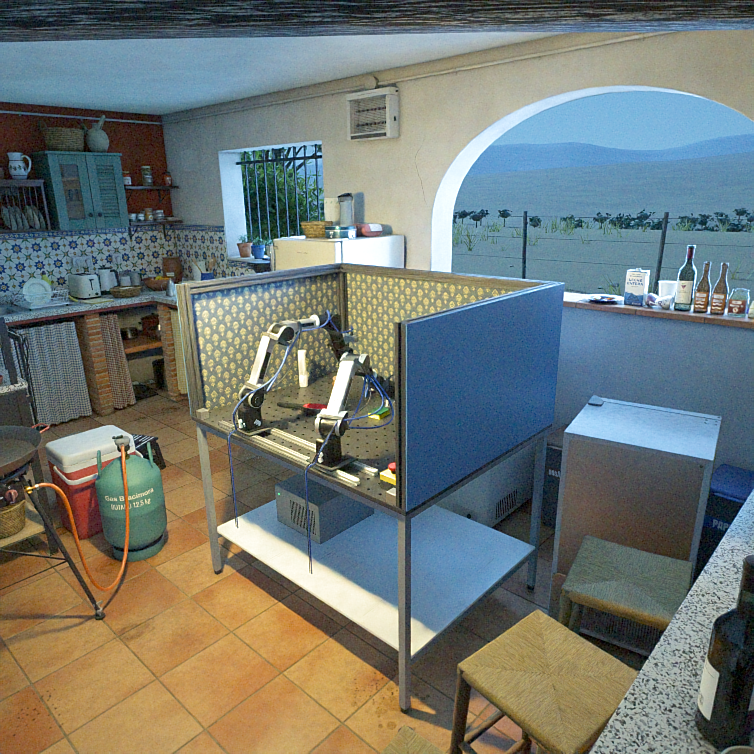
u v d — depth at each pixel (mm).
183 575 2759
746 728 829
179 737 1932
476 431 1943
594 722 1202
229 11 1830
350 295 3012
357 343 3061
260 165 7946
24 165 4388
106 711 2037
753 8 1837
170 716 2011
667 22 1873
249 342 2679
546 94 2880
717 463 2744
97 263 5082
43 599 2611
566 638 1428
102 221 4763
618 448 2057
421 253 3630
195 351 2438
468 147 3273
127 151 5091
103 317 4646
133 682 2155
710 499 2488
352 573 2383
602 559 1735
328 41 2812
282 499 2703
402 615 1883
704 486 1936
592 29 1936
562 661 1368
